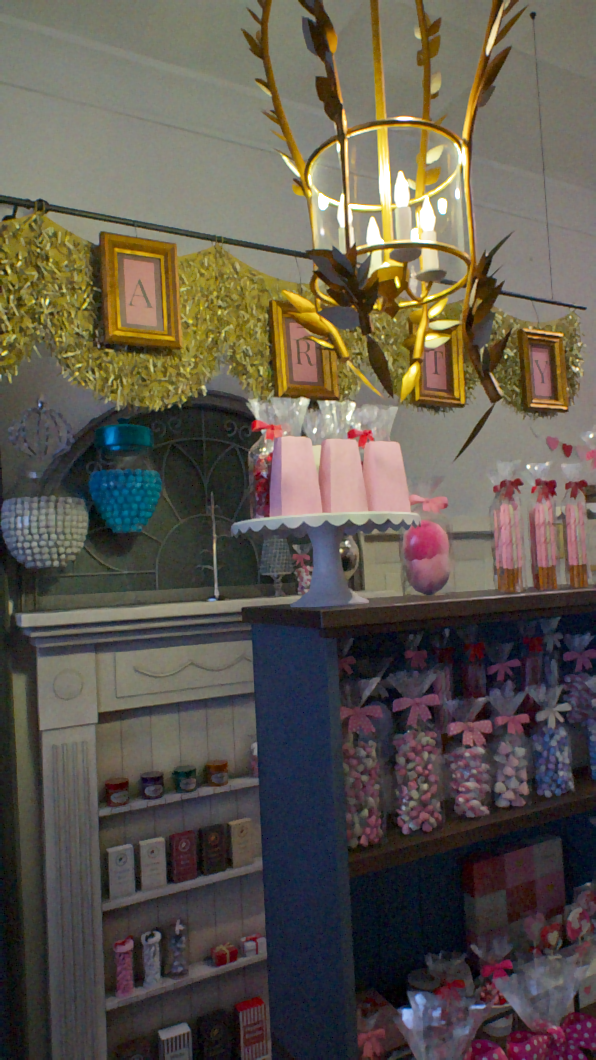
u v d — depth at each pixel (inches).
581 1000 61.12
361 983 63.64
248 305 71.91
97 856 89.27
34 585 89.37
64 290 62.91
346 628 51.37
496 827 57.41
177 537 99.83
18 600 88.58
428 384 80.11
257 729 61.29
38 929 88.83
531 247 137.40
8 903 82.27
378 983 64.45
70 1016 86.58
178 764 97.91
